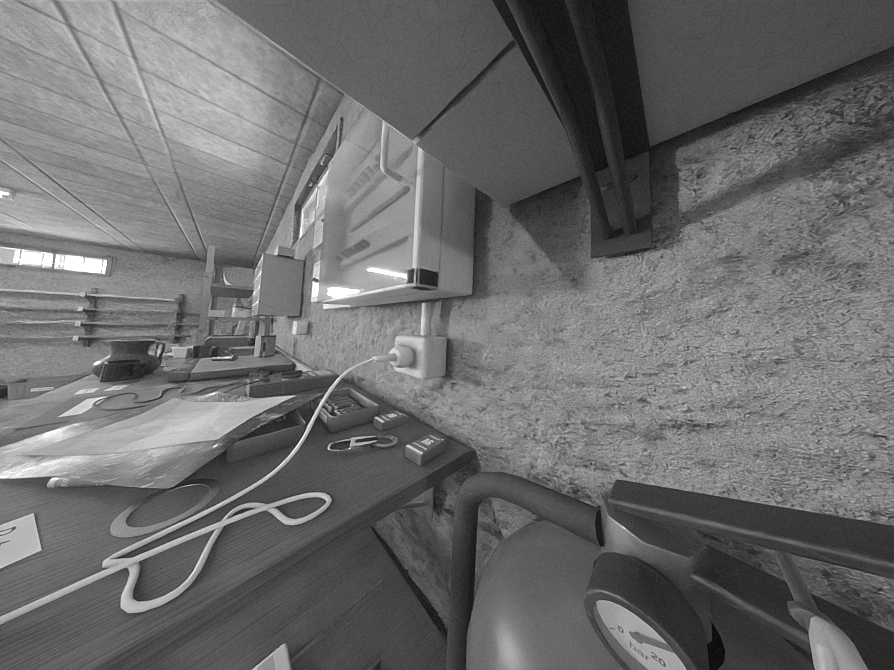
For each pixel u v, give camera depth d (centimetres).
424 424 34.1
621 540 9.4
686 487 15.4
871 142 11.7
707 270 15.2
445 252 25.9
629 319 18.3
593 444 19.4
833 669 5.6
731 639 8.6
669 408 16.4
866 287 11.6
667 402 16.4
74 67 77.2
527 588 10.9
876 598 11.0
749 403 13.8
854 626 6.8
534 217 25.0
